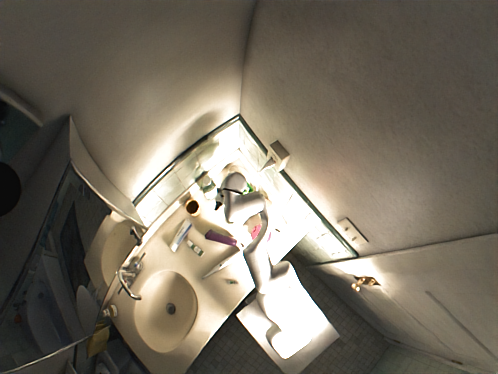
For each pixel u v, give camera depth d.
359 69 0.410
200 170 0.816
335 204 0.843
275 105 0.617
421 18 0.299
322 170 0.729
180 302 0.864
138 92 0.236
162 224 0.762
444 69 0.344
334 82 0.458
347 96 0.471
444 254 0.664
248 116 0.748
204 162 0.801
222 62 0.462
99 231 0.217
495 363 1.216
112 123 0.191
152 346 0.630
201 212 0.909
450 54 0.323
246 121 0.782
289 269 0.780
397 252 0.809
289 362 1.167
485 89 0.339
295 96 0.547
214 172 0.935
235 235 1.017
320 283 2.019
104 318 0.418
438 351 1.623
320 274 1.752
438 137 0.442
